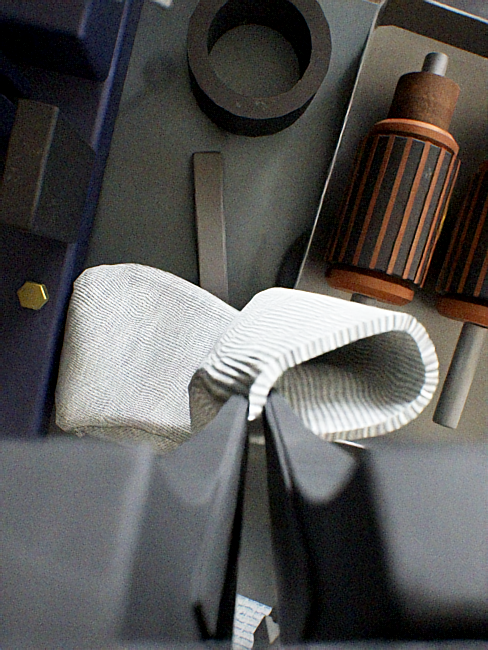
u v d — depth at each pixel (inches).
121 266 11.36
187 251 12.11
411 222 10.14
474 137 12.10
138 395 11.24
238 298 12.30
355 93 11.76
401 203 10.09
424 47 11.79
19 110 7.74
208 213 11.41
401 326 5.69
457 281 10.90
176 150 11.83
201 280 11.57
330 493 2.61
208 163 11.28
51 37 8.55
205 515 2.47
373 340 6.85
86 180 10.33
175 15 11.48
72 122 10.52
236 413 4.55
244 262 12.21
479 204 10.77
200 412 7.11
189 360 11.19
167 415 11.20
